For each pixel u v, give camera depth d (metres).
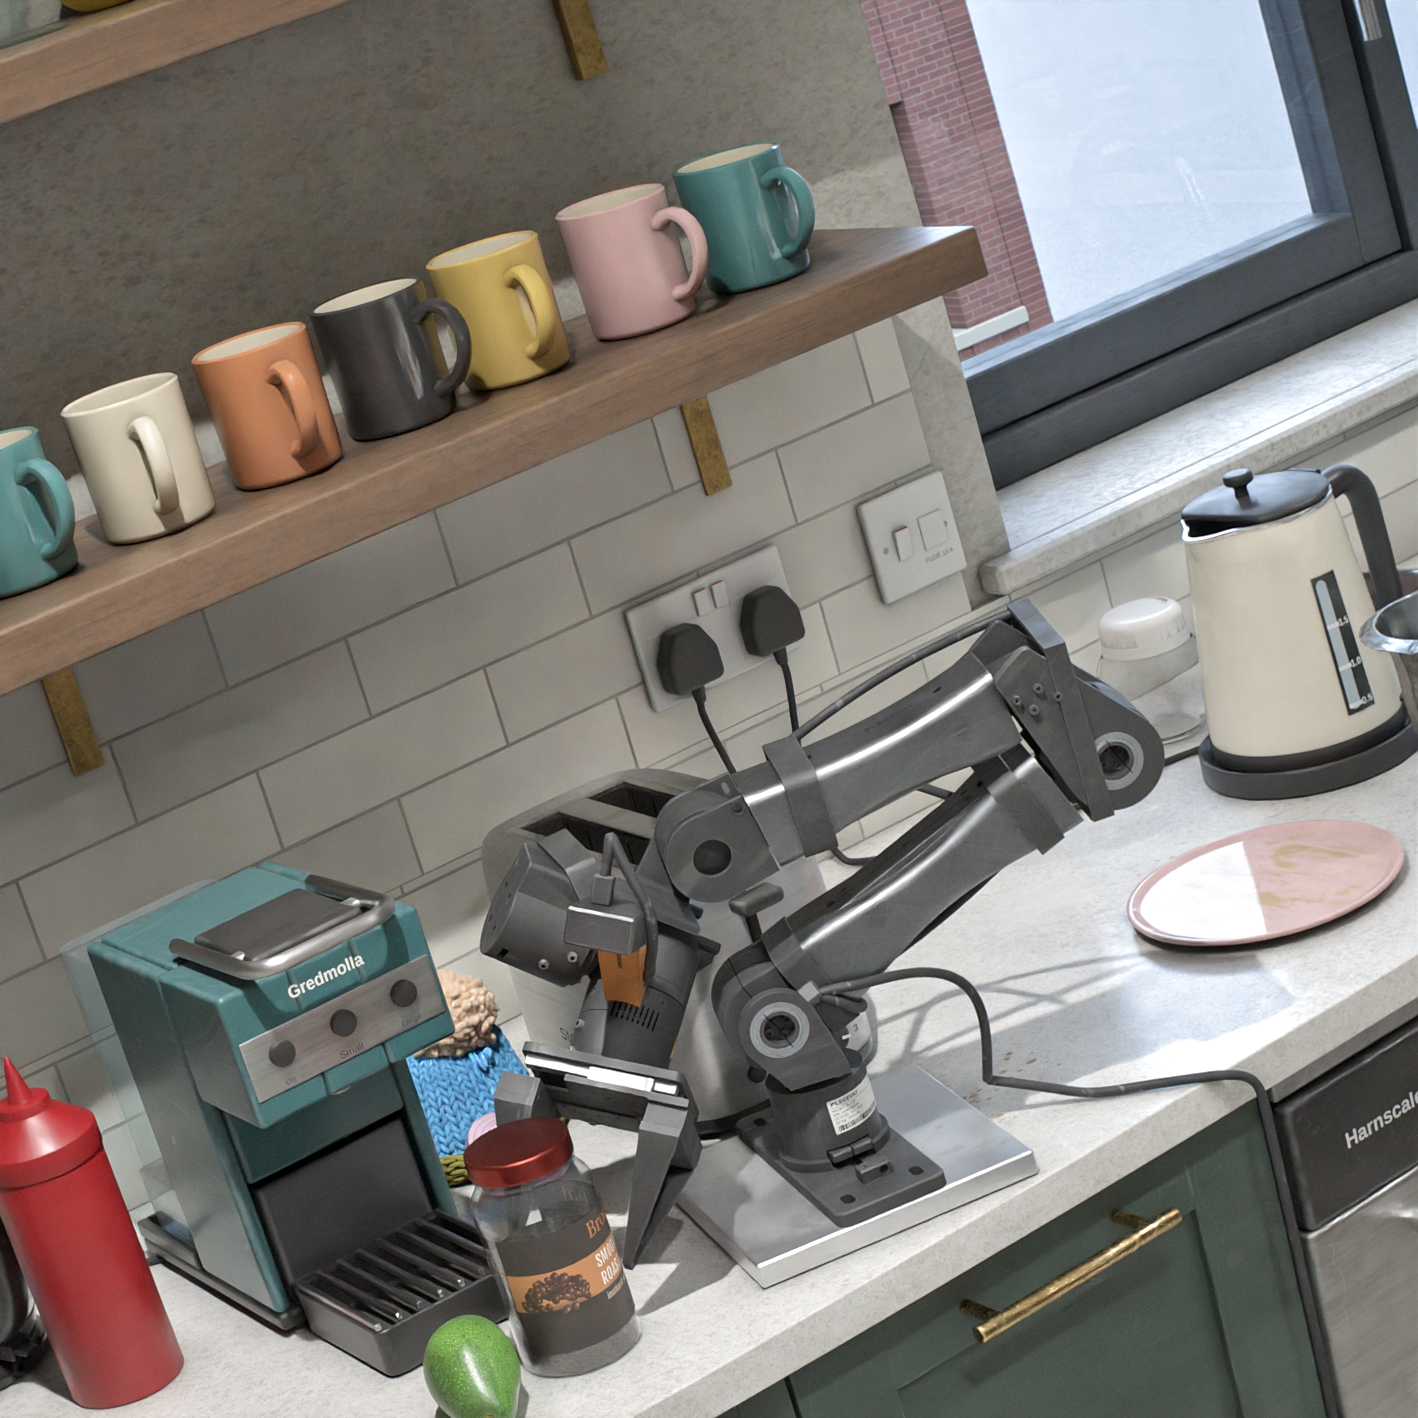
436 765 2.546
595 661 2.600
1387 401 2.934
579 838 2.418
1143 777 2.057
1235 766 2.585
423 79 2.471
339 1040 2.076
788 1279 2.064
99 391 2.281
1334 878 2.356
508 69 2.504
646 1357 2.024
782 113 2.625
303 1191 2.187
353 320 2.296
